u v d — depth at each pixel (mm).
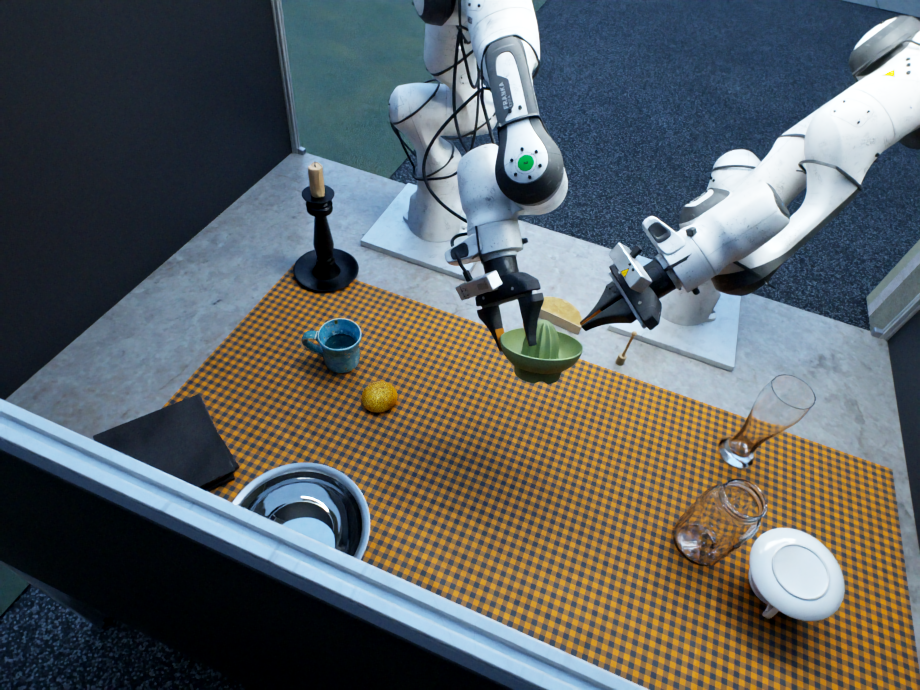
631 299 876
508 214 921
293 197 1627
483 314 994
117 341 1243
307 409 1175
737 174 1165
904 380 1337
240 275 1407
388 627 273
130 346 1238
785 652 955
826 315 2758
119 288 1304
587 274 1529
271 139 1649
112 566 471
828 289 2887
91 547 440
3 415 328
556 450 1166
